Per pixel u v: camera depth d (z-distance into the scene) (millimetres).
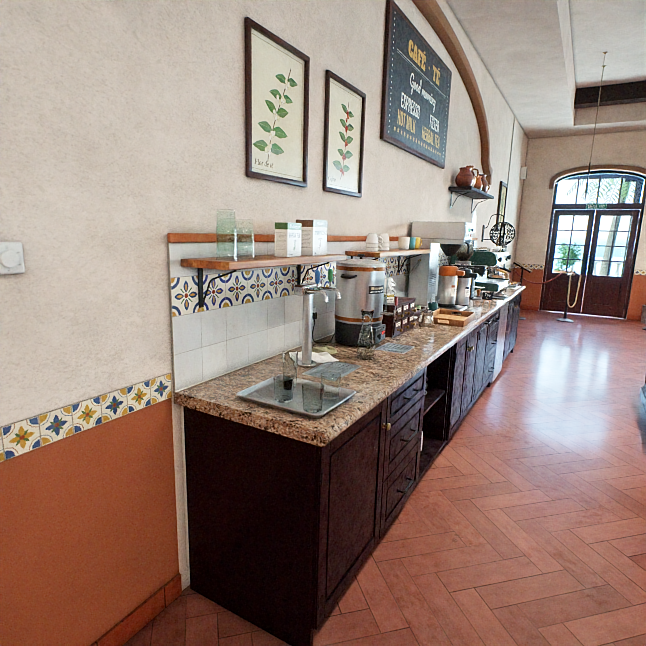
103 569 1606
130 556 1704
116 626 1676
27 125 1218
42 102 1243
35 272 1282
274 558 1697
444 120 4276
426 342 2716
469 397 3724
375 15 2870
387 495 2182
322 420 1548
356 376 2035
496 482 2916
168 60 1578
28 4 1184
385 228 3438
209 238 1824
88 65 1339
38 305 1301
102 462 1548
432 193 4327
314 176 2485
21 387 1288
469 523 2492
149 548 1781
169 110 1607
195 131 1721
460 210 5325
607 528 2481
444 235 3700
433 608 1918
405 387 2208
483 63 5399
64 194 1325
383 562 2179
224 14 1775
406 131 3487
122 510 1645
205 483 1824
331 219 2706
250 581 1784
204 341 1887
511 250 9338
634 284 8889
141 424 1672
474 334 3608
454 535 2389
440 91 4070
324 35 2398
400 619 1859
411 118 3543
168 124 1611
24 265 1255
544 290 9789
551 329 7875
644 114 7727
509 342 5591
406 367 2193
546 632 1816
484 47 4942
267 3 1982
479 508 2632
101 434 1531
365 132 2951
